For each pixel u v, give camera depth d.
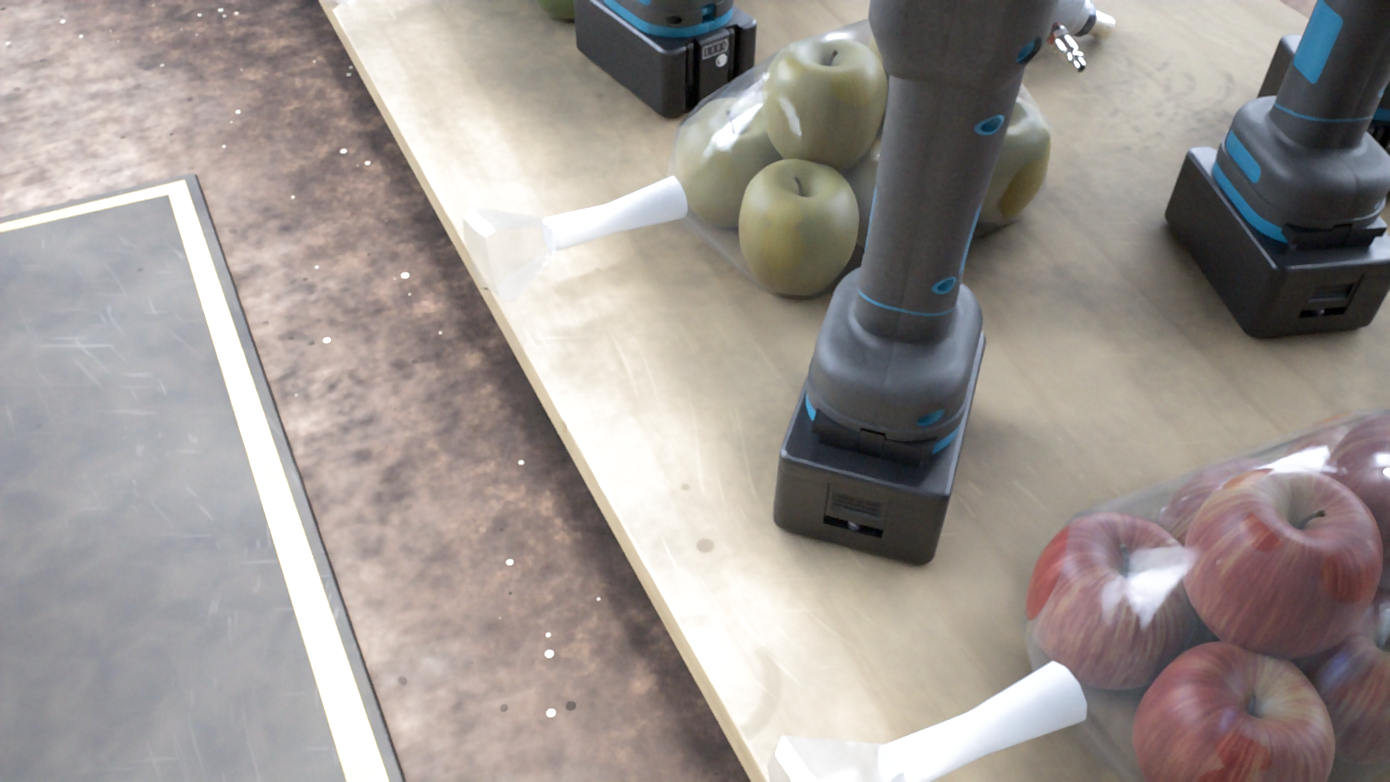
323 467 0.897
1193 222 0.700
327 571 0.823
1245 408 0.625
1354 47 0.589
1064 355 0.650
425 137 0.778
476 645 0.794
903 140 0.452
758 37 0.878
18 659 0.770
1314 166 0.622
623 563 0.843
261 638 0.785
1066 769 0.481
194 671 0.767
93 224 1.080
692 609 0.530
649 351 0.644
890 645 0.520
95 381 0.944
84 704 0.749
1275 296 0.638
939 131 0.442
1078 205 0.745
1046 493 0.582
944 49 0.403
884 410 0.509
